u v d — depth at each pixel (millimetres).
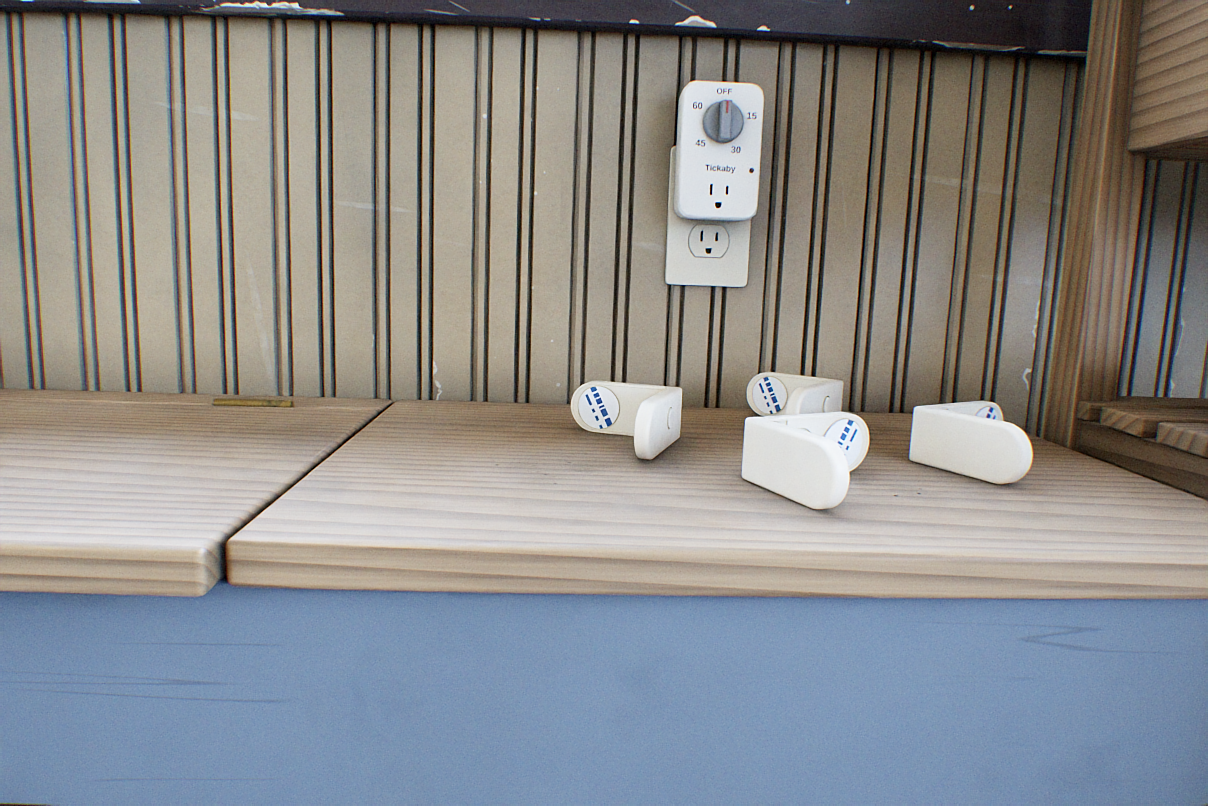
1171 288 722
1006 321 719
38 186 662
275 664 358
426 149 673
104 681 356
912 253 706
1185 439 508
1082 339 611
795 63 675
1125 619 374
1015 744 382
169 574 327
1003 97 686
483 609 359
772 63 674
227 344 691
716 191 648
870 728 377
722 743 375
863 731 377
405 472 456
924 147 695
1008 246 711
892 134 688
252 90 658
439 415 624
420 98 669
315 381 699
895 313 713
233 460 467
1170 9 543
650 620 363
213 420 575
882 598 366
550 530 367
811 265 704
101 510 369
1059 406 636
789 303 707
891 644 370
